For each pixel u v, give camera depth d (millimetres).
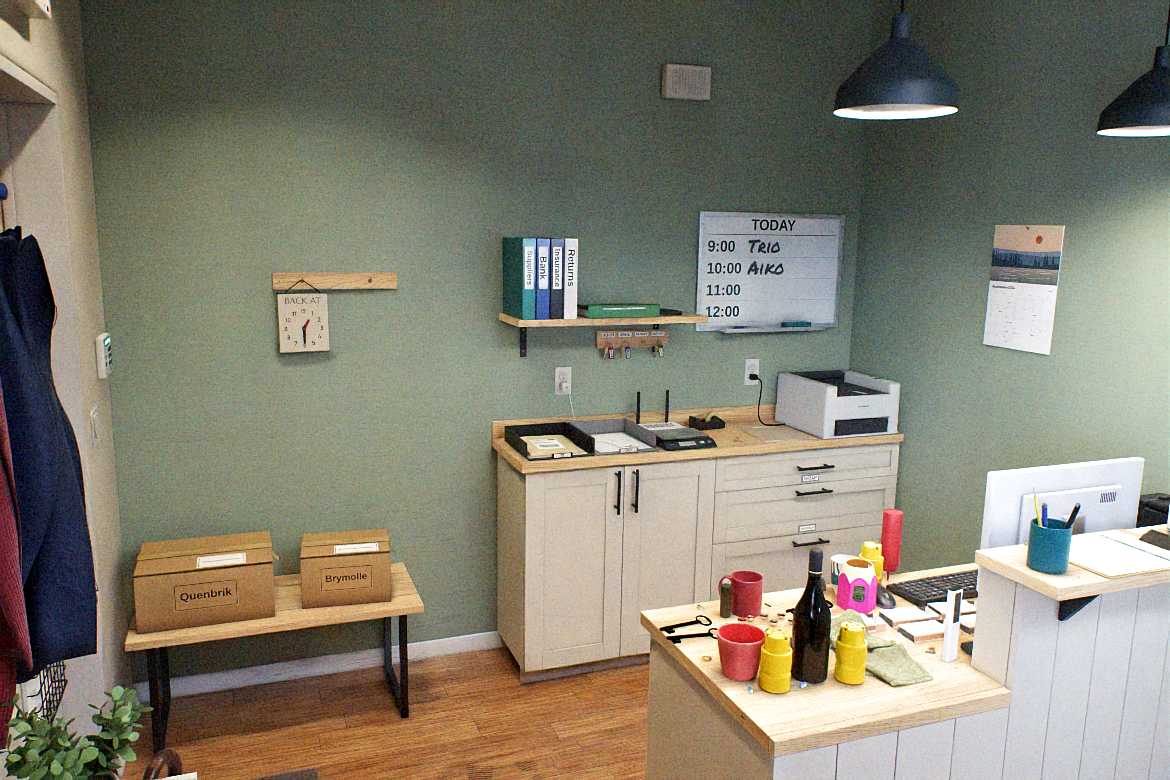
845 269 4081
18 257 1403
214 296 3176
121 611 3122
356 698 3364
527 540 3321
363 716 3242
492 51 3367
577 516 3385
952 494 3601
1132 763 2161
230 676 3411
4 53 1901
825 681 2001
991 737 1976
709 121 3723
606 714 3282
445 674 3554
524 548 3335
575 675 3563
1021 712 1996
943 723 1917
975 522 3493
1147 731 2160
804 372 4004
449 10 3288
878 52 1937
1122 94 2254
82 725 2714
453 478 3599
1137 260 2812
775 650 1930
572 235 3600
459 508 3630
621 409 3807
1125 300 2856
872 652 2116
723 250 3837
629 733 3162
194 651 3361
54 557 1461
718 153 3762
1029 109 3166
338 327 3343
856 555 3885
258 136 3137
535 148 3487
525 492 3289
